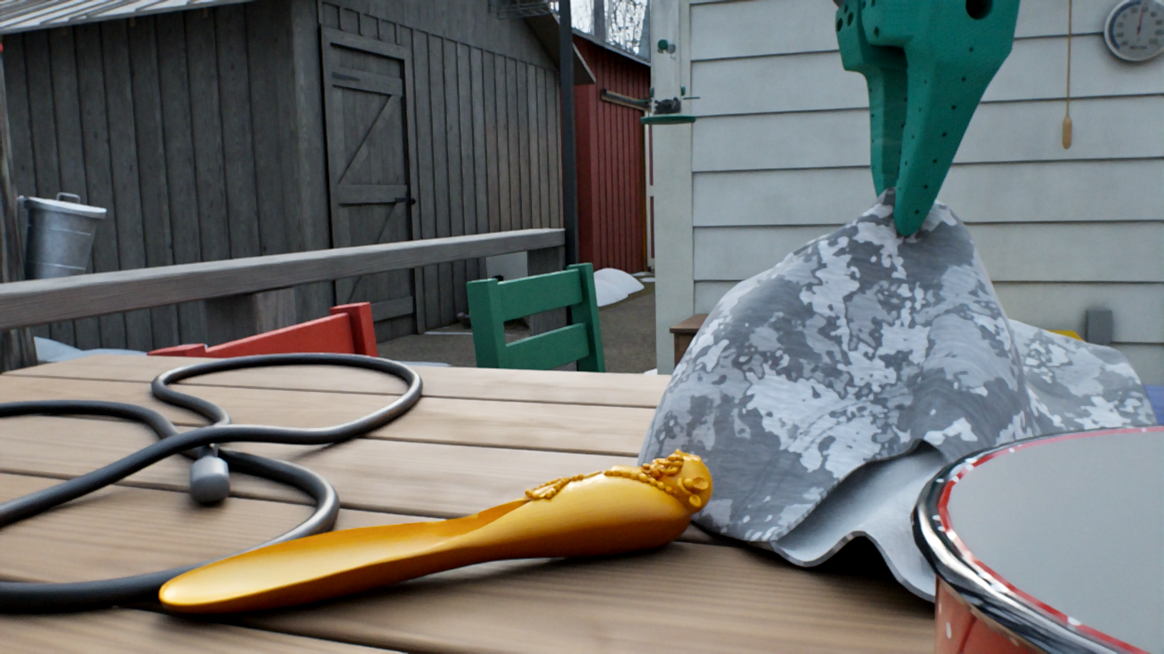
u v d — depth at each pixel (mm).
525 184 9351
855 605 265
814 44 3648
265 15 5995
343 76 6447
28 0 7946
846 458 321
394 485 391
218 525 347
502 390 582
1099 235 3413
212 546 325
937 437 297
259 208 6201
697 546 314
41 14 6672
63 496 371
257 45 6044
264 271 1297
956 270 346
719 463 334
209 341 1316
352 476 406
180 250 6465
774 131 3750
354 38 6528
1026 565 122
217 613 273
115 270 6668
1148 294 3385
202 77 6218
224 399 577
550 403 548
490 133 8604
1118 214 3375
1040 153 3435
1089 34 3340
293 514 357
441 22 7696
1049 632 70
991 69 325
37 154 6791
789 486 316
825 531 312
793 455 325
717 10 3763
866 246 357
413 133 7290
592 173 11096
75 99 6590
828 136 3682
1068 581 126
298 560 294
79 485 376
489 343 1667
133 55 6385
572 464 415
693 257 3924
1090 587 127
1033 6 3382
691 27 3803
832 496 329
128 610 274
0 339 3578
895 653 236
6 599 270
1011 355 322
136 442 475
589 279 2000
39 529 346
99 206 6658
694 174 3883
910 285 354
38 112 6737
